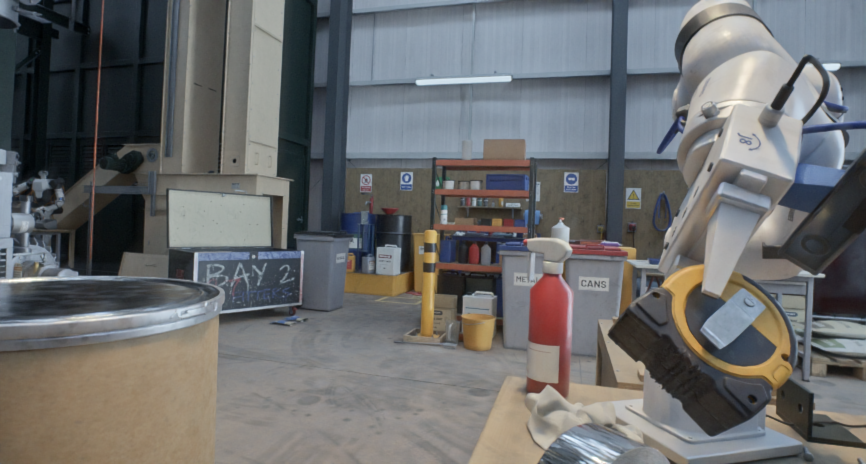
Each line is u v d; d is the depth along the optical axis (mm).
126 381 739
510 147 5015
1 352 645
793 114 336
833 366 4035
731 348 253
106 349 717
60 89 8279
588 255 4076
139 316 744
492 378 3455
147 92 7741
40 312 735
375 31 8726
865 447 645
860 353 3681
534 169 5272
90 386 702
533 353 817
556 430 637
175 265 4823
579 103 7733
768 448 603
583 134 7708
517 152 4997
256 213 5756
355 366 3618
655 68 7424
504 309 4316
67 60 8247
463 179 8009
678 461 582
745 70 360
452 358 3941
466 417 2730
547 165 7855
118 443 731
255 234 5720
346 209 8579
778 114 283
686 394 266
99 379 711
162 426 793
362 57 8788
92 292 938
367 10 8560
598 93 7655
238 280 4871
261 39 6214
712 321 254
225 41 7341
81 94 8122
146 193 6347
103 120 7990
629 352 287
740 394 237
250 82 6043
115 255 7864
